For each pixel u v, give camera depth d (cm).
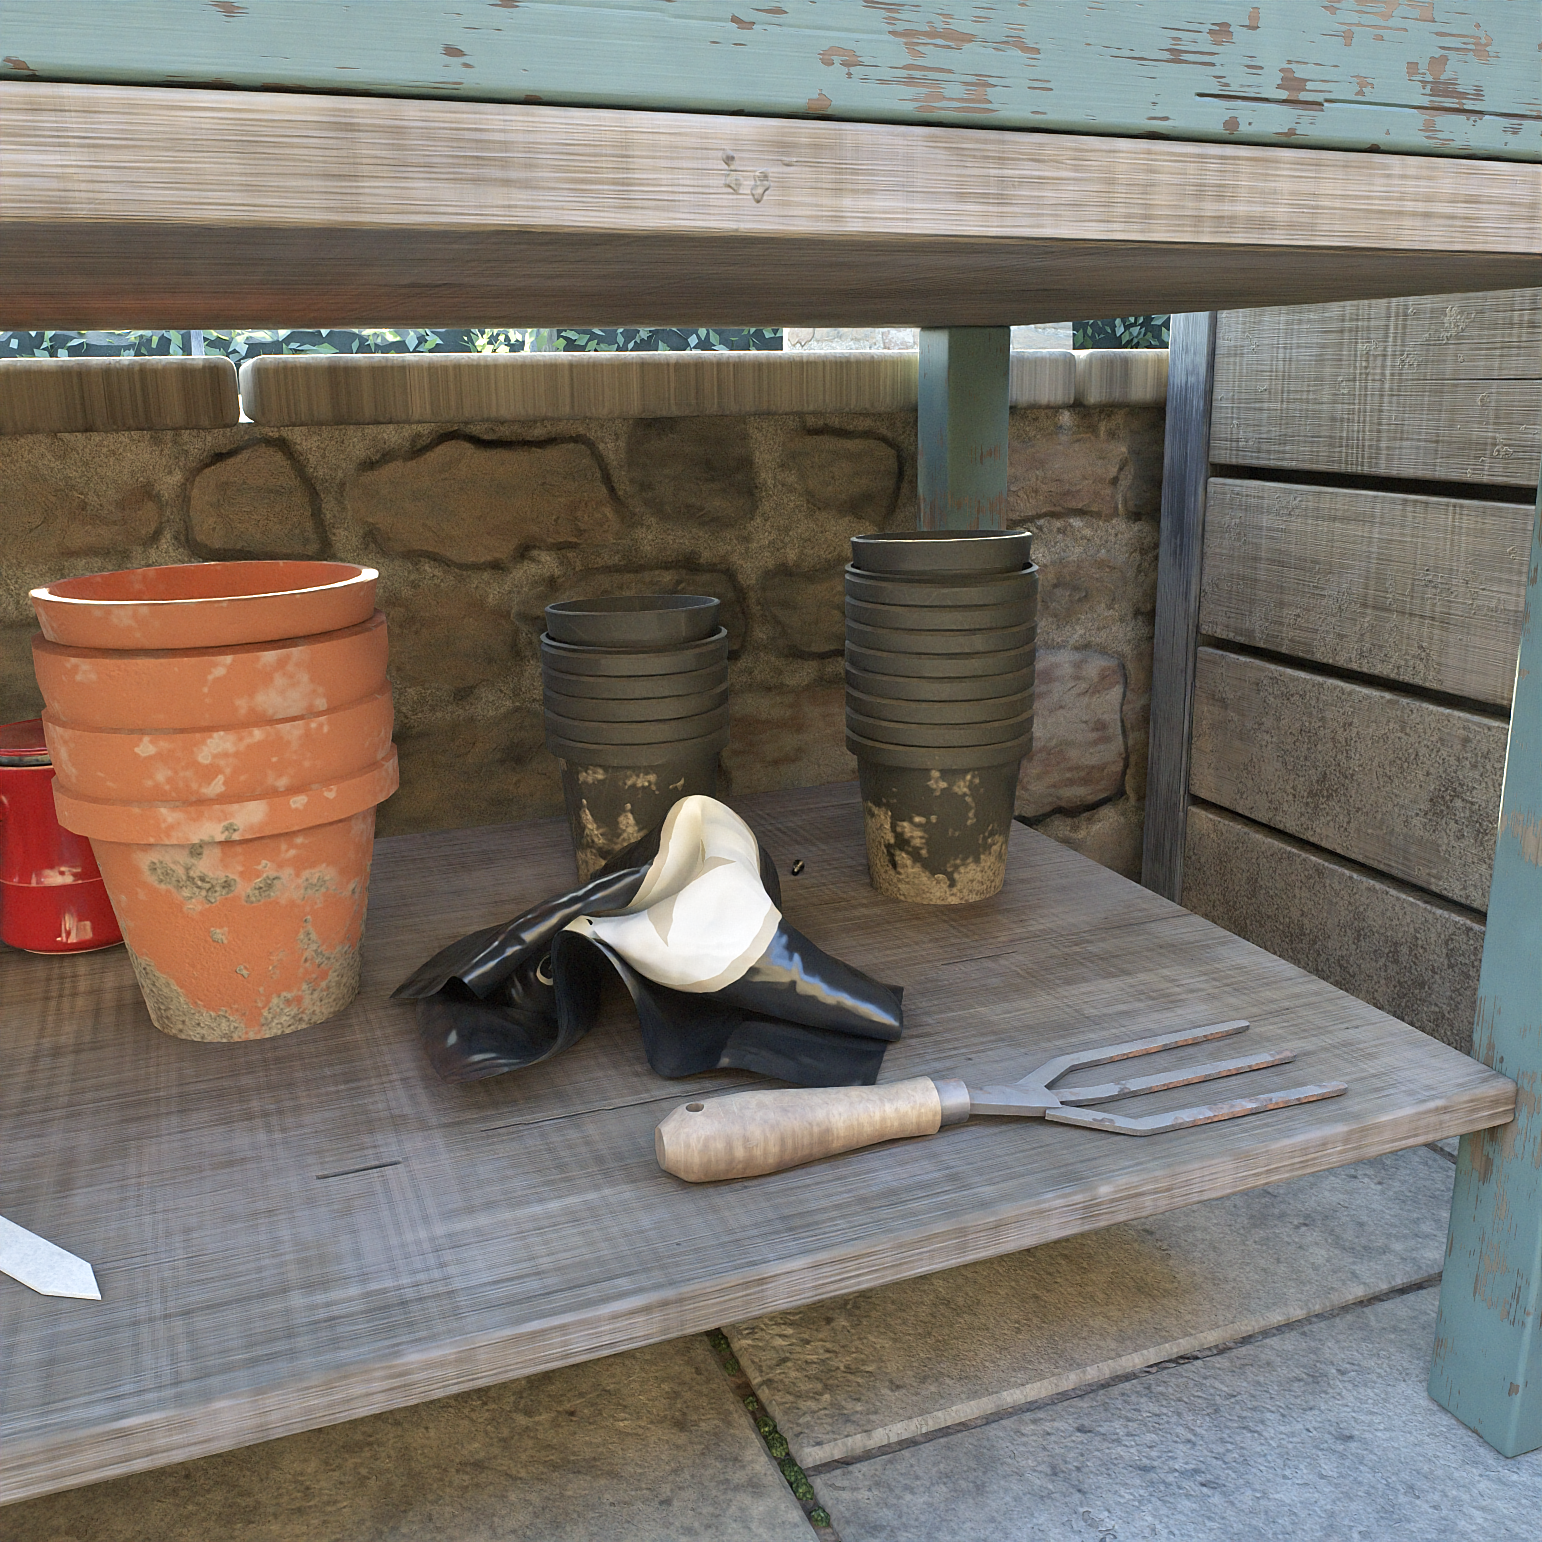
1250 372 105.6
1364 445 96.0
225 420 91.6
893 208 39.1
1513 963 61.4
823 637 112.4
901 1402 69.2
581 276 50.6
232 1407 43.5
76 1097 62.0
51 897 76.5
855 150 38.3
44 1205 53.7
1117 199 41.5
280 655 61.5
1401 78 44.0
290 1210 53.3
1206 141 42.8
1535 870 59.8
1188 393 111.6
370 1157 56.9
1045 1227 53.6
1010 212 40.4
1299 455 101.8
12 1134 58.9
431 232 35.4
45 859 76.1
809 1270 50.1
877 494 112.2
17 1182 55.3
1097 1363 71.8
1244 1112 58.9
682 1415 68.6
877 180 38.7
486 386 96.9
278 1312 47.3
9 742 75.8
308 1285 48.8
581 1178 55.2
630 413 101.1
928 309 77.8
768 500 109.7
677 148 36.6
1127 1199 54.8
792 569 111.1
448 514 99.7
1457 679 90.8
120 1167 56.3
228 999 66.3
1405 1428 66.8
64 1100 61.7
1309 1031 66.7
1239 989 71.4
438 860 92.6
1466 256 46.7
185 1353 45.3
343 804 65.1
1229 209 42.9
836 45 37.5
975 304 73.2
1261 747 108.9
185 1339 46.0
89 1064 65.1
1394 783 96.7
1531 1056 61.0
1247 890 112.2
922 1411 68.6
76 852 76.5
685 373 101.6
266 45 32.7
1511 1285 63.2
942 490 104.4
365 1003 71.2
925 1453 65.9
